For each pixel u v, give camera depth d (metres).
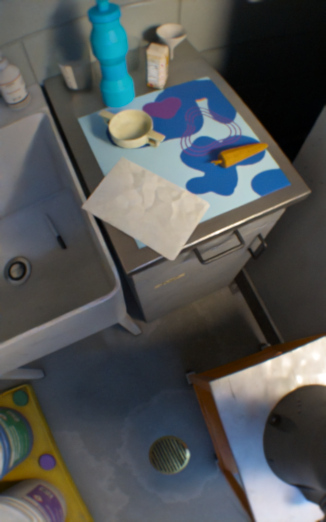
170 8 0.655
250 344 1.369
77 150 0.623
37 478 1.148
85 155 0.619
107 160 0.611
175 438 1.245
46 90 0.735
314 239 0.760
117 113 0.650
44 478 1.150
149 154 0.616
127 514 1.141
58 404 1.282
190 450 1.231
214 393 0.654
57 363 1.336
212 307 1.418
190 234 0.563
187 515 1.142
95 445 1.233
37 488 1.041
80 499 1.133
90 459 1.213
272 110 1.265
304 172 0.682
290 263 0.928
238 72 0.971
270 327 1.260
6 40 0.556
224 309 1.416
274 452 0.575
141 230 0.564
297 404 0.588
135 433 1.252
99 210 0.578
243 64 0.942
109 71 0.569
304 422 0.531
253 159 0.615
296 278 0.929
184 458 1.219
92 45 0.513
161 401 1.294
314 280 0.836
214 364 1.343
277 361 0.674
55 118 0.837
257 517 0.568
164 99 0.664
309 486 0.507
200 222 0.574
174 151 0.618
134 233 0.562
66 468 1.184
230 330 1.388
